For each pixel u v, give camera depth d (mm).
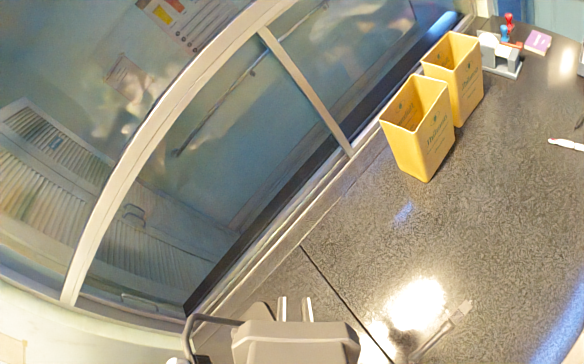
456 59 463
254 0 327
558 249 265
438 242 416
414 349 353
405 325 383
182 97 338
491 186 392
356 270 488
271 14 334
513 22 482
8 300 225
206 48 316
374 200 537
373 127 608
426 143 401
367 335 412
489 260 344
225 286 667
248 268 657
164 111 333
